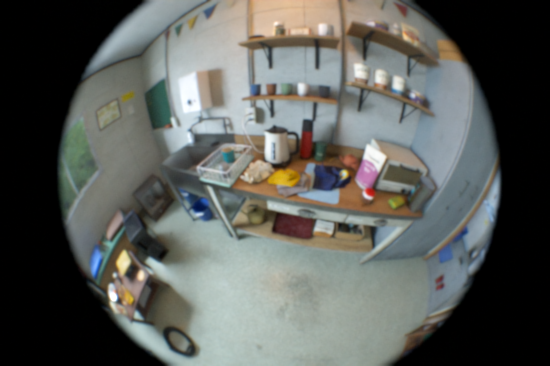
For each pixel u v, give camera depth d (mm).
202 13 393
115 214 787
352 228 1146
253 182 732
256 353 366
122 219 773
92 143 408
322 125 878
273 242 1285
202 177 766
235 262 1097
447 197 360
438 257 659
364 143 854
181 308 594
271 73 739
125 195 1051
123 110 789
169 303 585
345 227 1164
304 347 420
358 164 862
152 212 1318
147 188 1232
